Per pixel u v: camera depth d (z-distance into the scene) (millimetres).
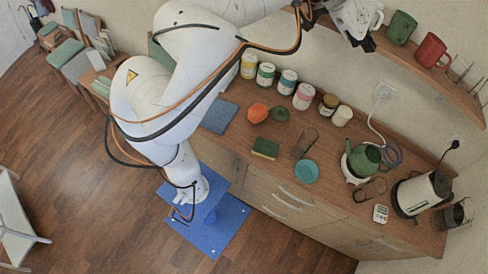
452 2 354
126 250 1312
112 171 1628
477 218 469
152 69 296
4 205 1100
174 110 252
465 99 430
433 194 531
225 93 959
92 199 1482
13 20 1980
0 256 943
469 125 569
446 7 383
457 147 642
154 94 268
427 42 427
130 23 1350
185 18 226
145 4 1120
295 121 900
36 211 1335
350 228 870
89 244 1289
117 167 1651
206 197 790
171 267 1286
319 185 754
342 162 782
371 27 494
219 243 1394
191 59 223
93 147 1727
